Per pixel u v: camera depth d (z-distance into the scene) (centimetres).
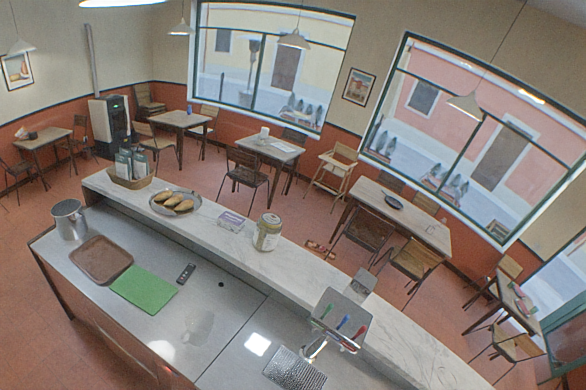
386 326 103.4
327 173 352.7
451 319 254.9
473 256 268.9
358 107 253.3
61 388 190.5
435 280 289.8
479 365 221.9
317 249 291.0
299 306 122.6
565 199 137.0
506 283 195.2
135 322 120.4
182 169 376.1
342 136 296.9
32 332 214.0
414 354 96.6
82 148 380.1
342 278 116.4
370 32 173.0
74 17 215.9
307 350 111.2
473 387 88.9
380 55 187.2
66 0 189.9
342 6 165.9
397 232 337.5
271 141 293.3
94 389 192.5
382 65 194.8
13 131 280.3
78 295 146.4
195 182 354.7
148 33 310.1
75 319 223.7
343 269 278.8
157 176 360.5
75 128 356.8
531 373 219.1
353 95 244.2
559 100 94.3
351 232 244.2
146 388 196.2
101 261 139.0
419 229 217.8
